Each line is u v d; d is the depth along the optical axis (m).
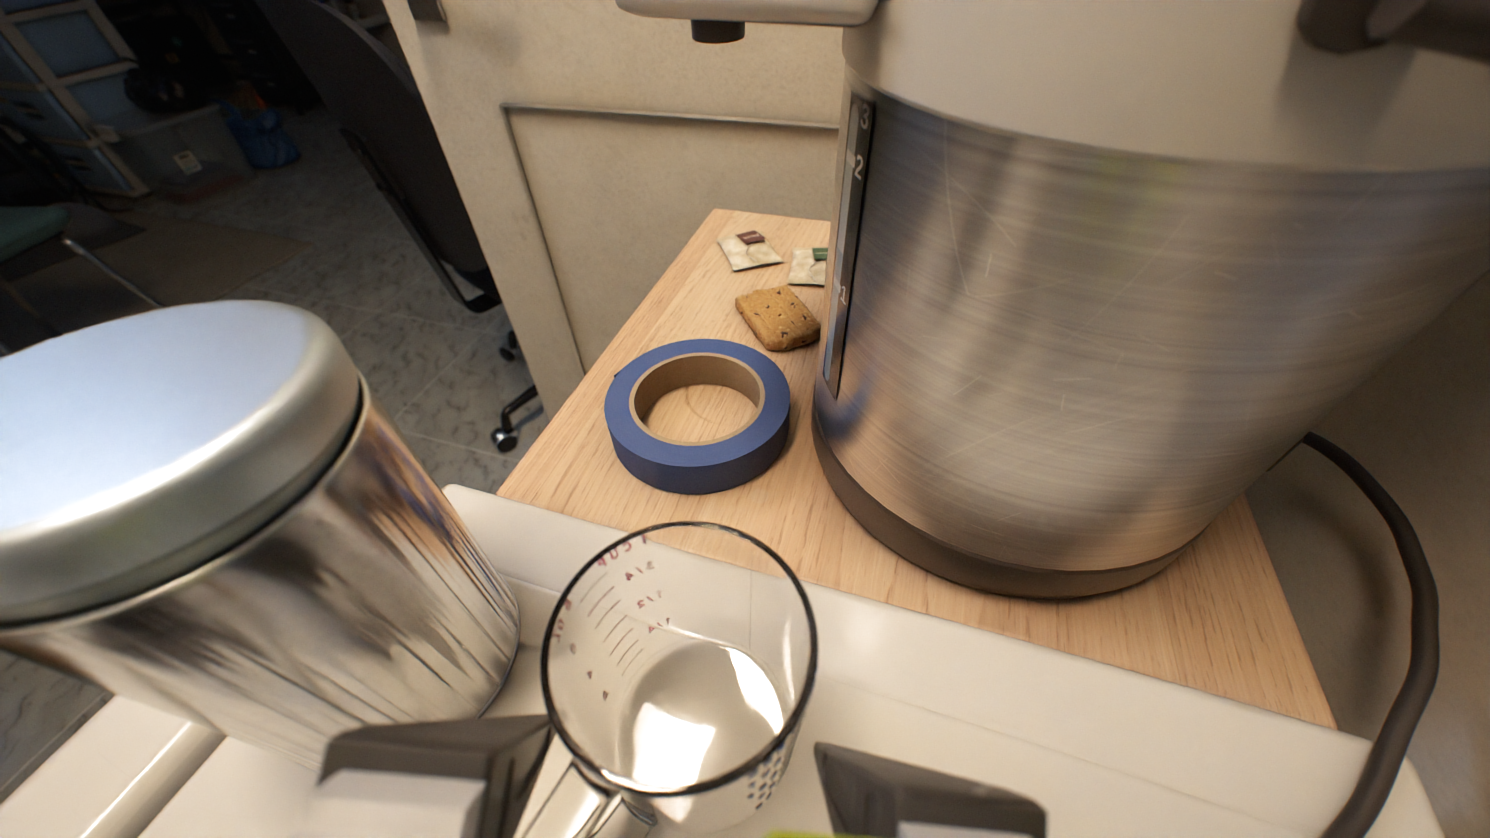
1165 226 0.134
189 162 2.518
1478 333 0.231
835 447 0.285
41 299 2.028
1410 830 0.172
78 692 1.050
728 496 0.317
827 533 0.298
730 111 0.586
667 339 0.421
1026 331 0.167
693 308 0.448
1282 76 0.108
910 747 0.191
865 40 0.168
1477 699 0.205
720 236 0.529
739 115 0.586
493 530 0.260
